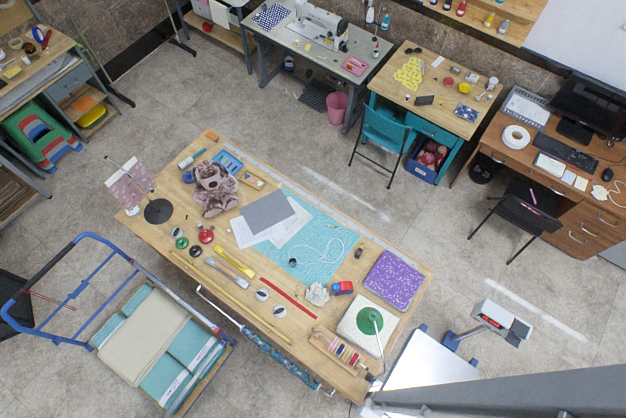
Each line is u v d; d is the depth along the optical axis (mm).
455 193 3434
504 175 3531
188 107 3829
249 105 3854
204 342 2581
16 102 2903
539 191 2937
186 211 2428
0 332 2701
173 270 3067
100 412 2609
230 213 2427
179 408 2468
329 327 2121
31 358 2755
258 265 2275
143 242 3170
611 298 3027
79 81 3205
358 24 3473
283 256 2303
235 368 2748
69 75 3104
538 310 2974
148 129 3696
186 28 4150
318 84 3864
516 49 2778
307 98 3835
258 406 2641
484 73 3087
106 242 2272
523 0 2526
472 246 3206
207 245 2327
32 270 3047
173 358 2561
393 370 2684
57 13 3175
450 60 3110
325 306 2173
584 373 448
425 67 3068
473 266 3126
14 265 3063
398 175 3509
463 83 2965
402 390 1311
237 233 2364
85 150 3574
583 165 2688
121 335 2567
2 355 2761
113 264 3080
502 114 2900
